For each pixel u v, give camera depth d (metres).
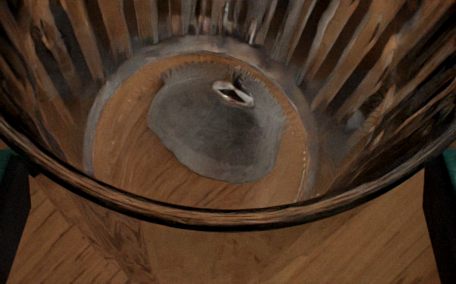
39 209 0.362
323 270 0.364
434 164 0.166
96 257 0.363
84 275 0.362
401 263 0.364
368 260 0.364
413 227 0.364
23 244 0.362
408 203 0.364
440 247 0.156
